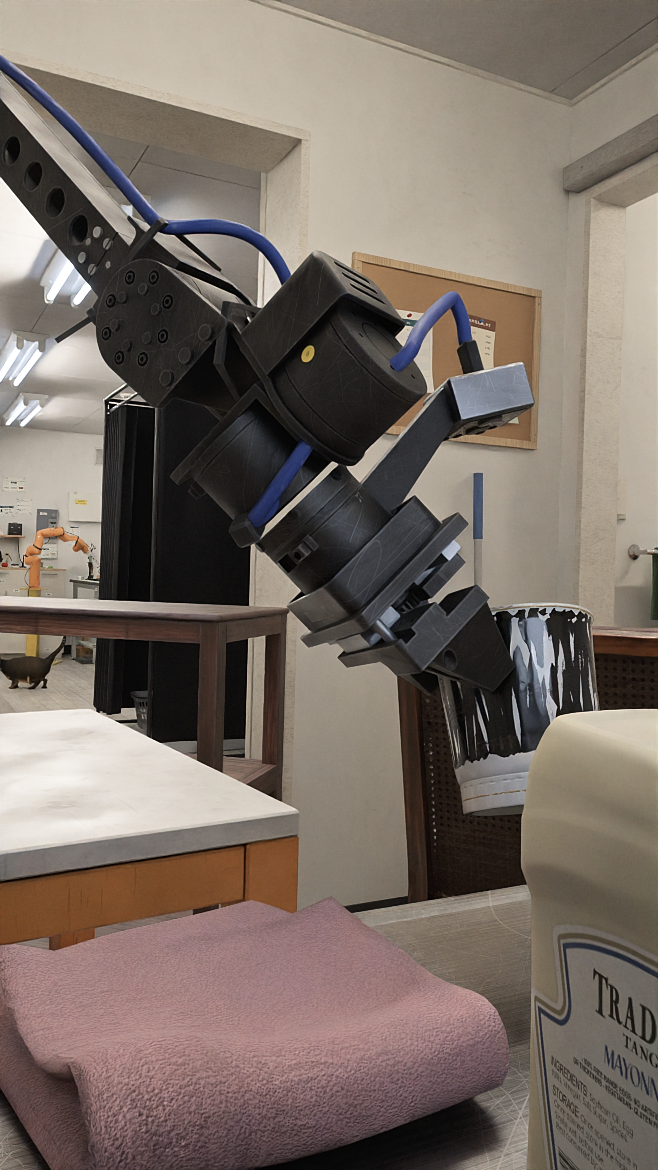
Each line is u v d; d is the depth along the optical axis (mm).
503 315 2547
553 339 2644
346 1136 249
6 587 8941
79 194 480
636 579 2811
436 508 2473
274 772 2101
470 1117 277
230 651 4613
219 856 525
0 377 6360
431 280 2437
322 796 2335
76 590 9136
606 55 2410
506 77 2530
